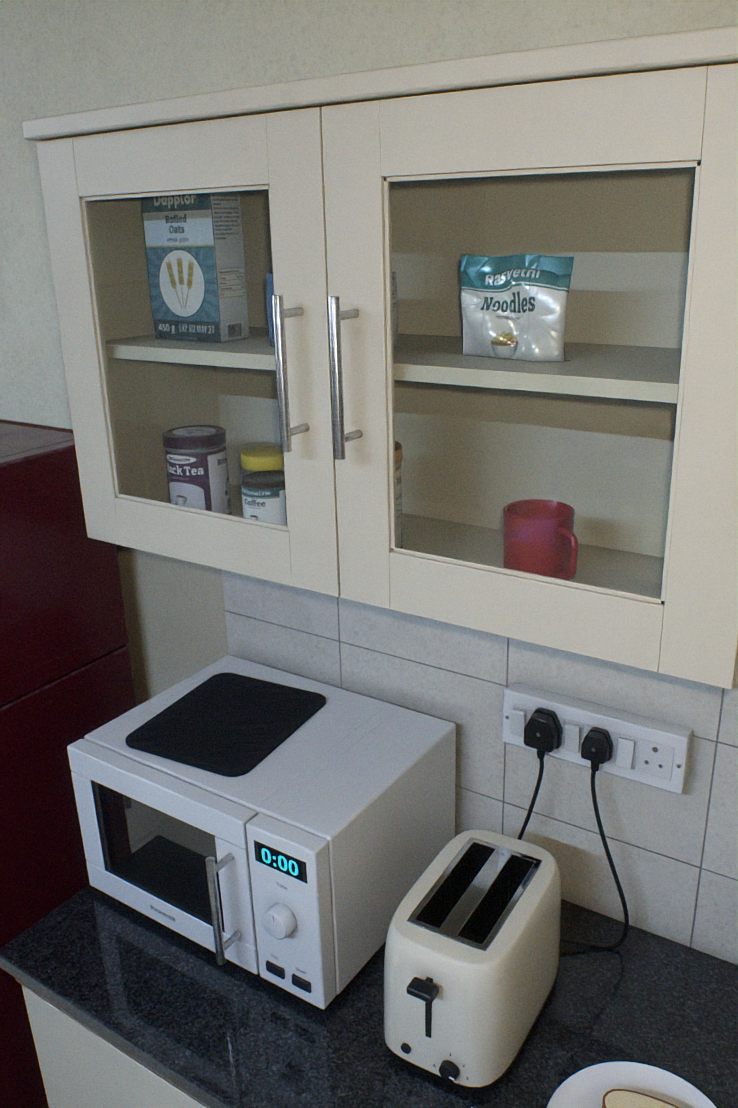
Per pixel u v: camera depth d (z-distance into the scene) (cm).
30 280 165.9
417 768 128.5
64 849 167.5
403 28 112.7
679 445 80.5
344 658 149.0
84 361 120.9
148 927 135.0
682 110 72.3
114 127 104.6
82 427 125.1
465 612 98.7
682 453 80.5
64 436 161.1
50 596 155.6
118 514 126.3
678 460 80.9
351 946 121.1
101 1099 131.4
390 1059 112.3
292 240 96.8
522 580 93.5
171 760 129.0
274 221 97.4
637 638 88.3
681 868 125.4
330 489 104.0
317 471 104.3
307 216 94.9
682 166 73.9
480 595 97.0
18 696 153.4
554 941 118.3
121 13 136.4
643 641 88.0
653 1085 106.8
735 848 119.9
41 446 154.0
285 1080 109.8
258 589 155.4
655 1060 110.9
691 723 118.2
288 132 93.1
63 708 162.0
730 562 81.0
